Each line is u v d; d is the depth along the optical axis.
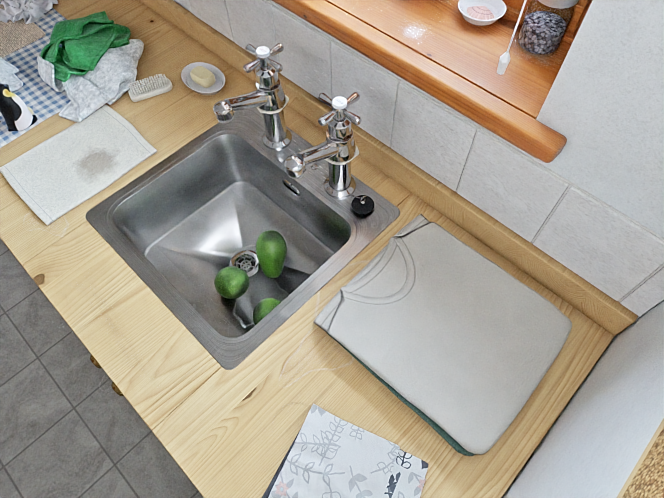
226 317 0.953
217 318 0.952
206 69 1.059
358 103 0.867
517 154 0.677
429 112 0.748
